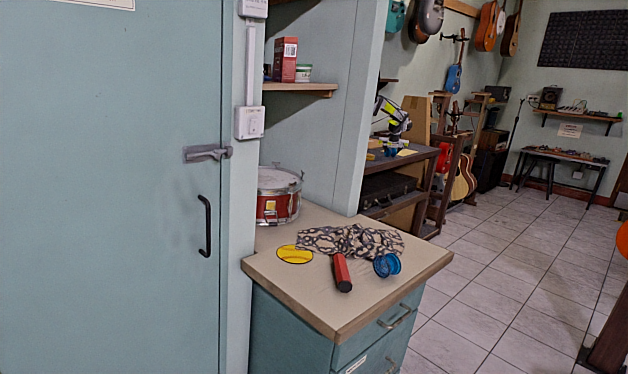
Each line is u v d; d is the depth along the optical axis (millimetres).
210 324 883
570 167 3631
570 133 3578
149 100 607
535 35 3675
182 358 858
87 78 535
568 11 3391
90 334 675
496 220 3035
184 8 595
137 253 686
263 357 979
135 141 614
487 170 3623
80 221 596
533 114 3836
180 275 772
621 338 1341
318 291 743
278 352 909
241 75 712
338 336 623
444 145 2672
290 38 939
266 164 1444
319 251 905
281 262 854
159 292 750
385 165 1837
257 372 1024
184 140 675
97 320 675
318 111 1157
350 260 869
